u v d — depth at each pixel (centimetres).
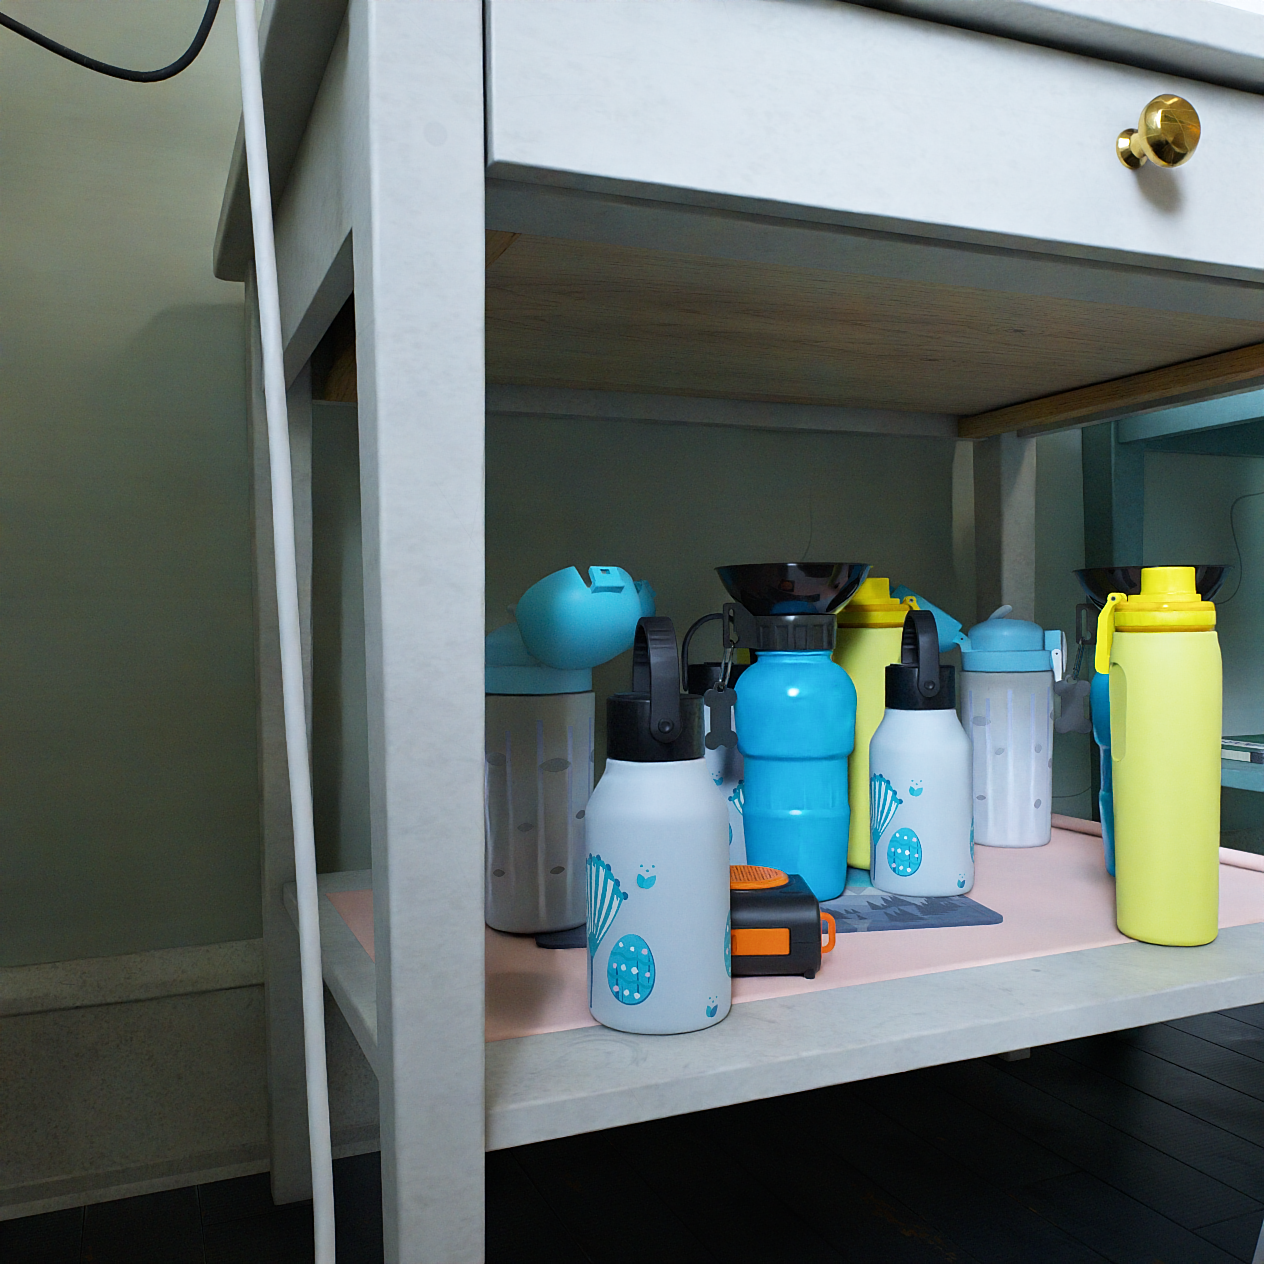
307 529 91.4
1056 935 73.2
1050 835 102.1
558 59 47.3
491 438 107.2
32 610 92.8
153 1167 94.4
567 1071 52.2
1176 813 69.7
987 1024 58.0
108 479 94.9
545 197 49.3
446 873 46.0
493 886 74.6
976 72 55.2
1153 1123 104.0
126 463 95.4
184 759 97.2
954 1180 94.0
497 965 68.4
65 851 93.9
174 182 96.7
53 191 93.2
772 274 67.7
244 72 43.4
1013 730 99.8
